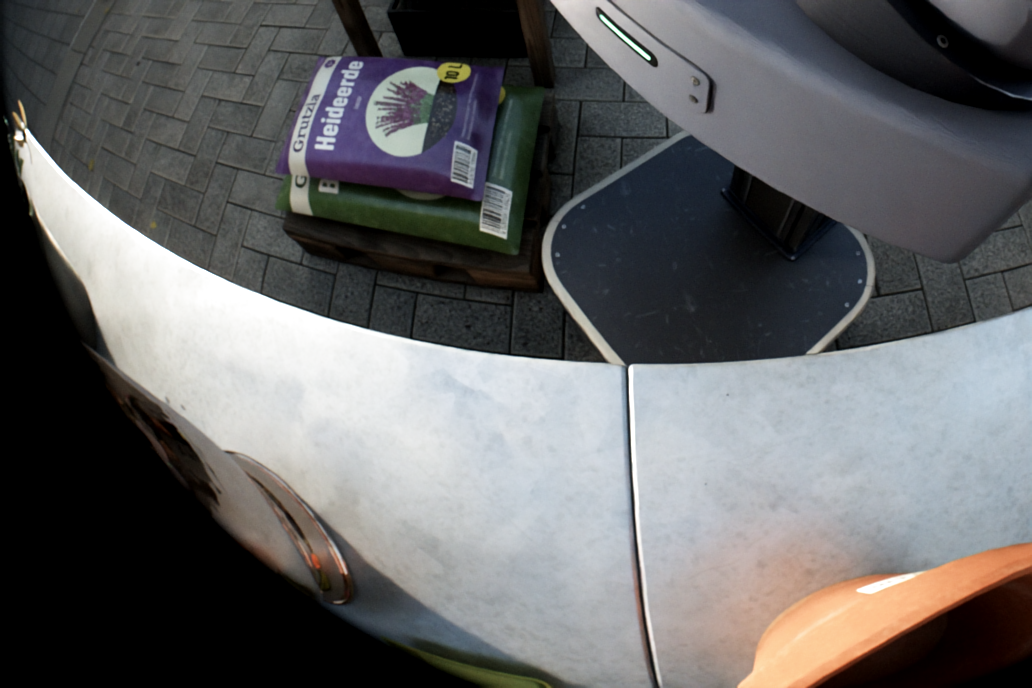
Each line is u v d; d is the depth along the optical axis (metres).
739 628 0.100
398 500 0.124
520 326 0.899
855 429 0.184
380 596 0.066
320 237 0.821
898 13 0.167
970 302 1.011
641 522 0.144
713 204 0.909
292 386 0.148
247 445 0.105
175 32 1.249
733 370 0.205
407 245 0.863
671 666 0.076
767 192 0.818
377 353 0.179
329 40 1.370
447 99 0.905
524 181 0.959
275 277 0.815
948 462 0.167
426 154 0.818
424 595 0.081
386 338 0.187
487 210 0.867
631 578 0.120
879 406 0.193
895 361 0.210
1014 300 1.004
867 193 0.198
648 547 0.135
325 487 0.112
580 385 0.192
